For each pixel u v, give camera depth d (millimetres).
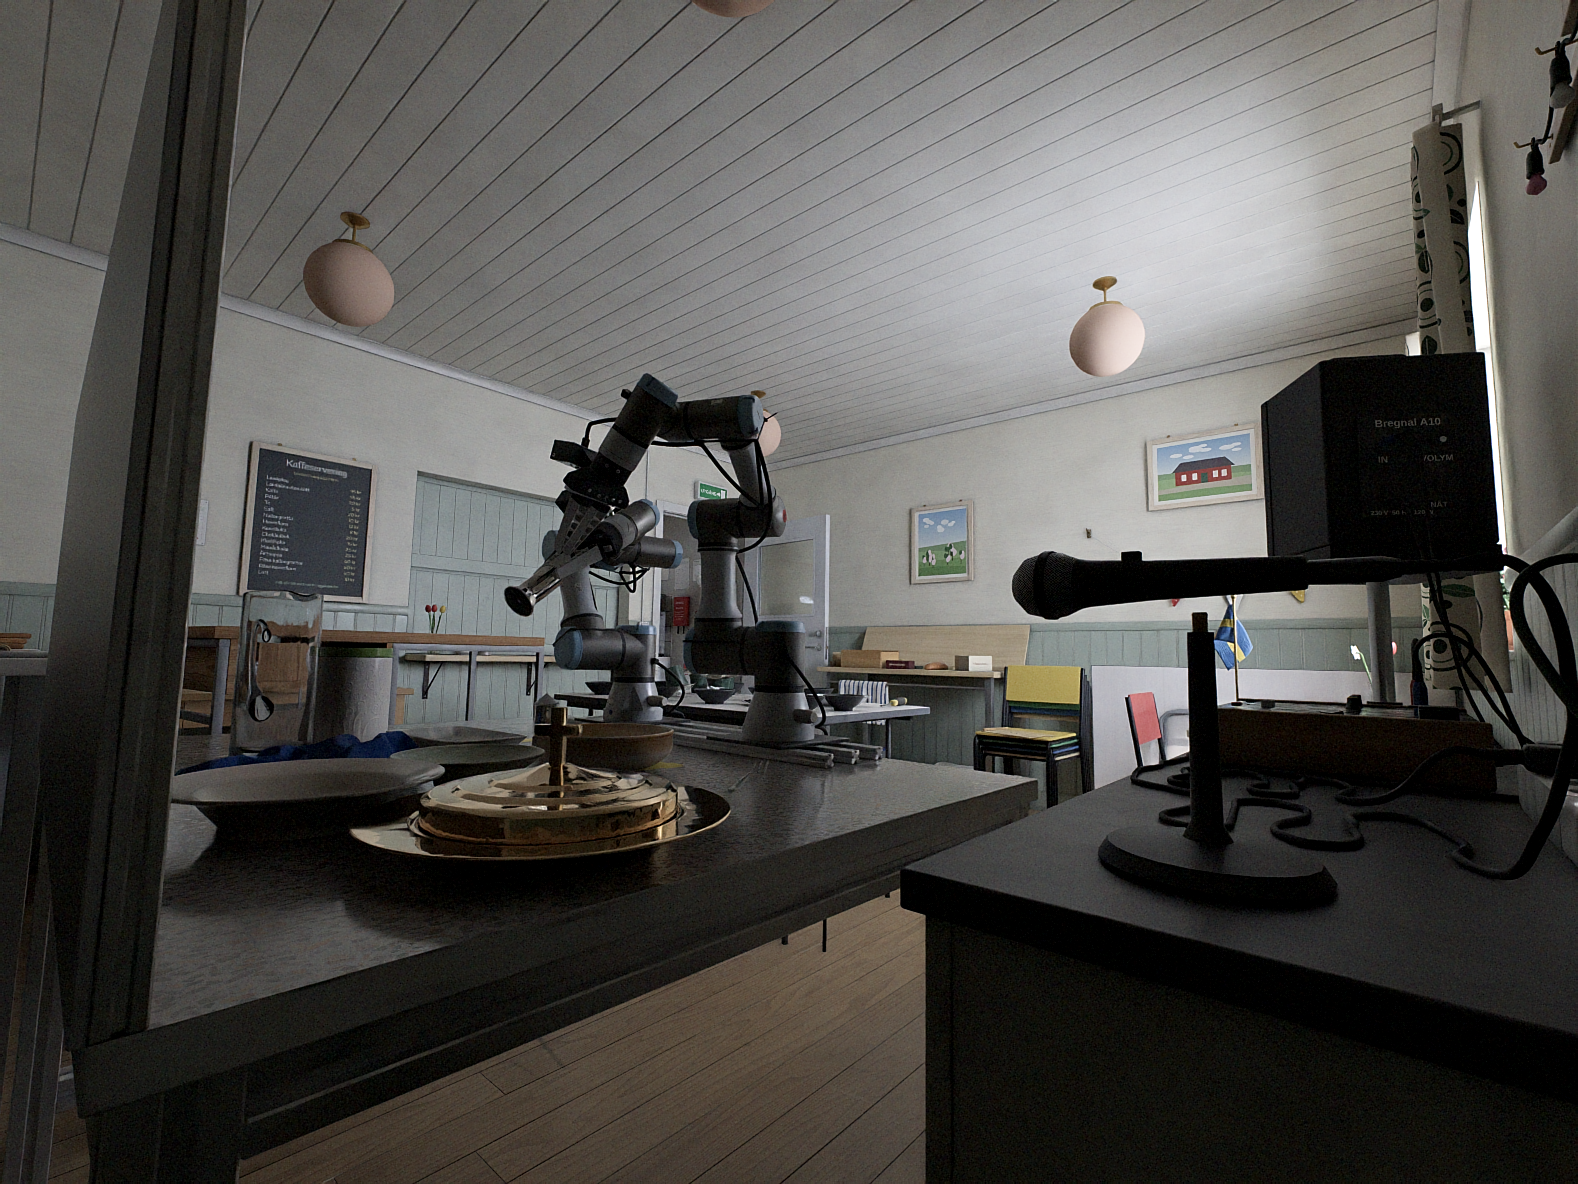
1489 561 364
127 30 1903
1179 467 3980
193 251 336
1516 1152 264
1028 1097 383
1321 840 497
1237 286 3088
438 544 4182
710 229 2746
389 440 3882
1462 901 390
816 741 1183
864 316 3423
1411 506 1310
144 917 309
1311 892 380
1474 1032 265
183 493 326
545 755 964
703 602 1269
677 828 568
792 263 2976
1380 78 1983
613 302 3332
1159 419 4083
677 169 2409
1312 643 3525
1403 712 930
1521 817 614
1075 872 430
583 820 536
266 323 3476
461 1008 415
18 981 1913
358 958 383
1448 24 1801
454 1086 1489
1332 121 2143
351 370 3755
